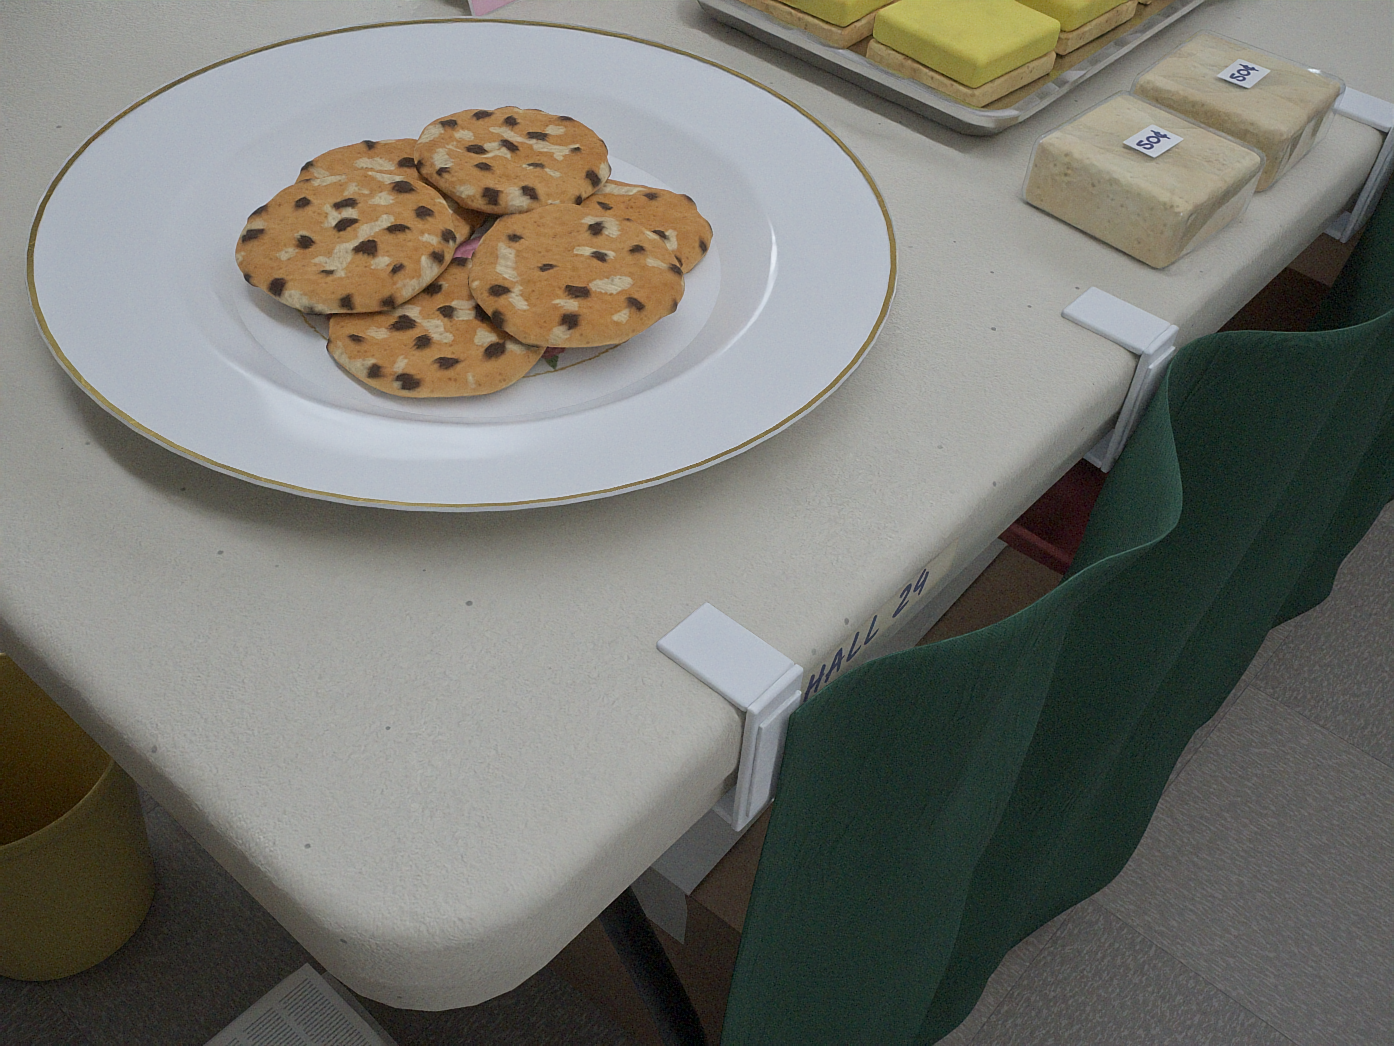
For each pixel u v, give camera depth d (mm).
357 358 415
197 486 391
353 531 383
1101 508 466
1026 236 503
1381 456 1146
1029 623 400
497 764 333
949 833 511
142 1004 1054
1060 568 1128
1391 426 1119
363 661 352
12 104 523
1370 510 1190
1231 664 914
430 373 411
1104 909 1156
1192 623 638
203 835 335
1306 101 529
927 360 450
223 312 432
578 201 470
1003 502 426
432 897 308
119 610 359
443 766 331
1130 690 656
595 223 448
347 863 312
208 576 368
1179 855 1197
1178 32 621
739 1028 492
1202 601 624
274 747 332
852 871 472
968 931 827
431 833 319
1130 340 459
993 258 492
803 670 366
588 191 475
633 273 436
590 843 321
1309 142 544
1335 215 593
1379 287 563
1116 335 461
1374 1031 1097
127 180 460
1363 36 627
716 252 477
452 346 419
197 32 570
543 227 447
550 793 328
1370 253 578
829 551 388
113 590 363
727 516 395
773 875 425
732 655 357
